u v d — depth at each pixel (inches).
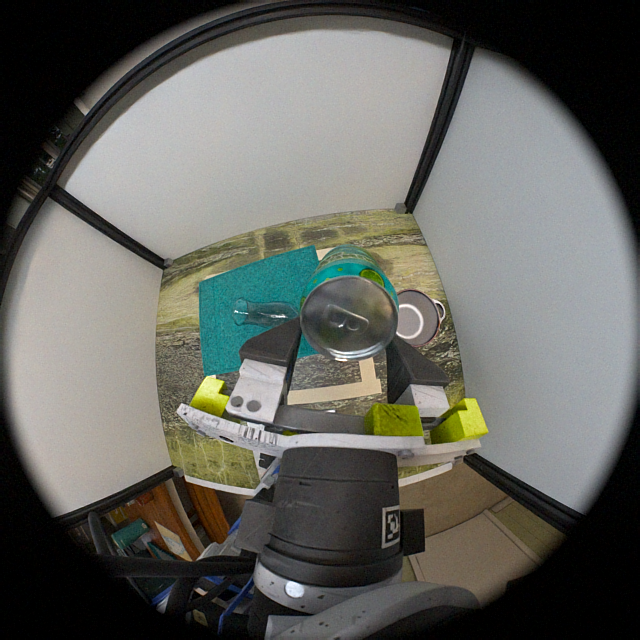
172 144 7.63
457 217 12.29
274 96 6.63
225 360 18.20
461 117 5.89
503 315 9.66
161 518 16.19
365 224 20.16
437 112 6.93
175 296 20.97
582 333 3.16
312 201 18.53
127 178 8.04
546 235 4.59
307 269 19.37
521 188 5.00
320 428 2.84
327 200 18.63
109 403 10.71
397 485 2.00
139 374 16.11
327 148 11.99
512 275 8.16
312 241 20.27
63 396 5.45
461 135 7.12
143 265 18.32
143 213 12.73
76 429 5.70
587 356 2.76
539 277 5.90
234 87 5.14
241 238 21.55
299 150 11.92
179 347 19.32
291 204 18.52
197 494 27.46
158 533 14.80
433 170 12.66
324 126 9.76
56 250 5.15
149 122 4.75
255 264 20.19
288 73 4.95
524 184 4.64
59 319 6.25
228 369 17.96
